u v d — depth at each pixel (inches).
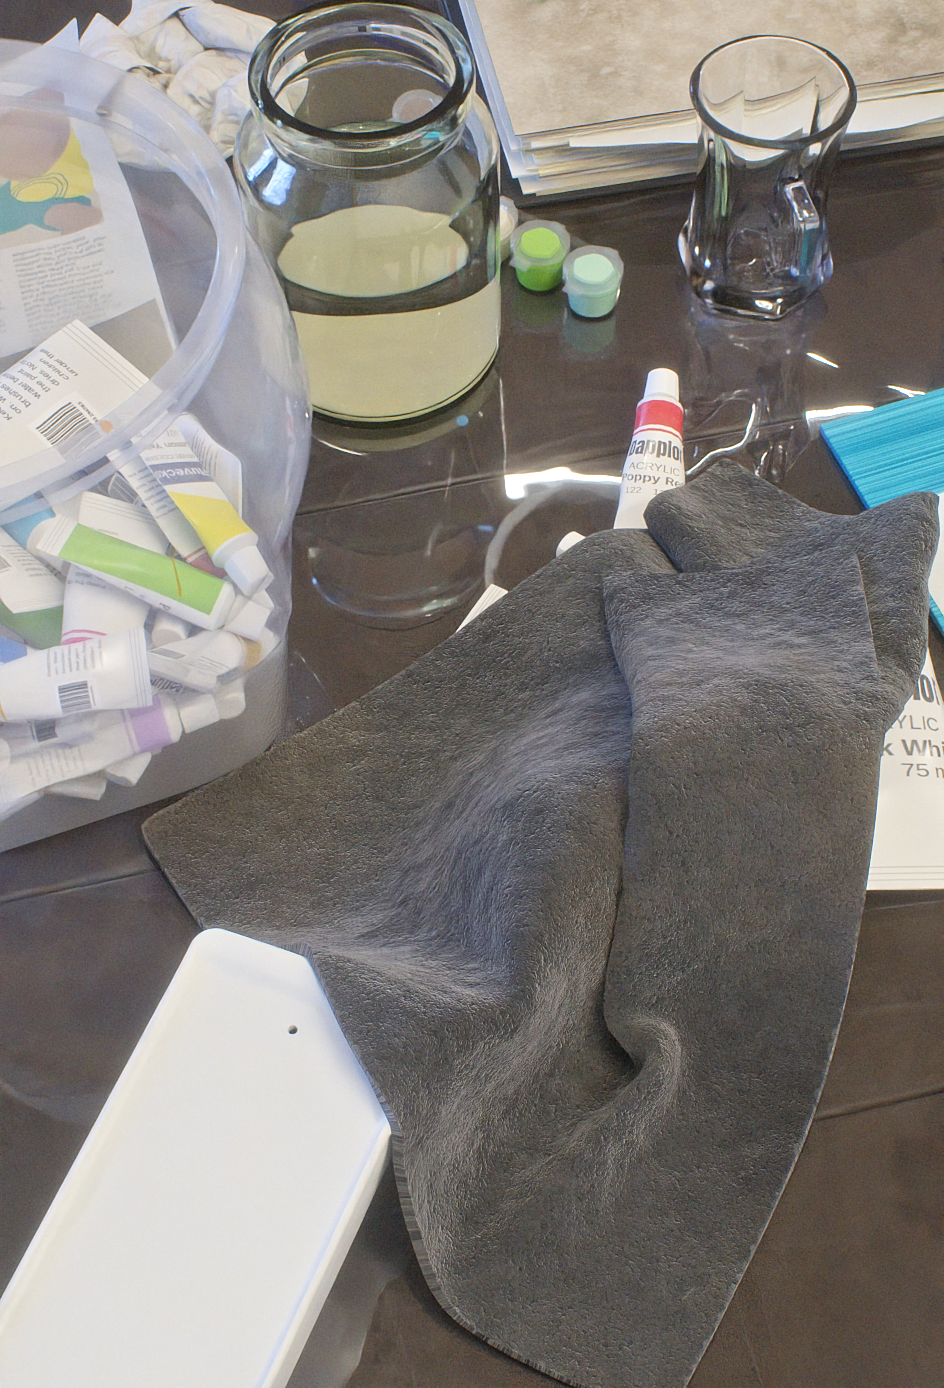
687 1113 31.82
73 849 34.64
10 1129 32.15
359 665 36.38
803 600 34.71
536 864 31.22
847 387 39.34
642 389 39.41
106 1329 28.13
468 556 37.52
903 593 34.30
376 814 34.61
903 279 40.70
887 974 33.17
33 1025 33.04
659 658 33.35
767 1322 30.37
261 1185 29.13
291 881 34.02
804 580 34.99
